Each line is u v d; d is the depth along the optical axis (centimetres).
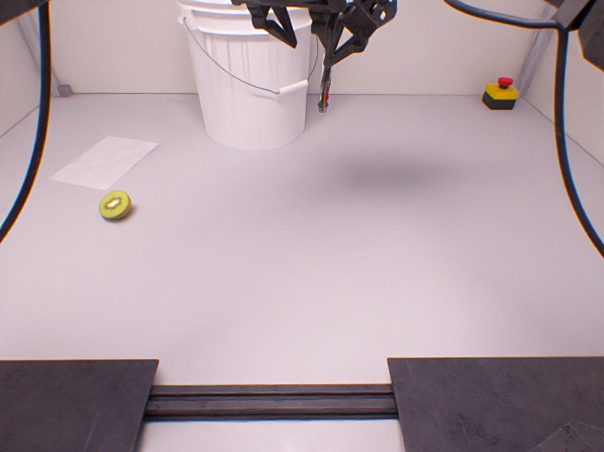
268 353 51.1
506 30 108.1
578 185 82.3
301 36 80.7
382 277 61.6
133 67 113.6
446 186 81.5
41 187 79.8
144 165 86.8
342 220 72.5
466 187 81.3
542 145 95.7
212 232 69.5
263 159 89.3
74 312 55.8
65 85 116.2
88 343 52.0
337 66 114.1
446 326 54.6
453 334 53.6
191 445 42.4
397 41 109.7
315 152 92.0
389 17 46.9
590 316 56.2
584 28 26.3
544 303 57.9
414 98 117.9
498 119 107.0
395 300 58.1
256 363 49.9
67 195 77.8
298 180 82.7
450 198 78.2
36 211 73.7
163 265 63.2
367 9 43.9
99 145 93.5
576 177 84.7
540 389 43.9
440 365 46.1
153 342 52.2
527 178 84.2
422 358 46.8
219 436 43.1
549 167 87.8
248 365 49.7
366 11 43.5
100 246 66.5
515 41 110.1
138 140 95.6
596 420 41.3
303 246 66.9
